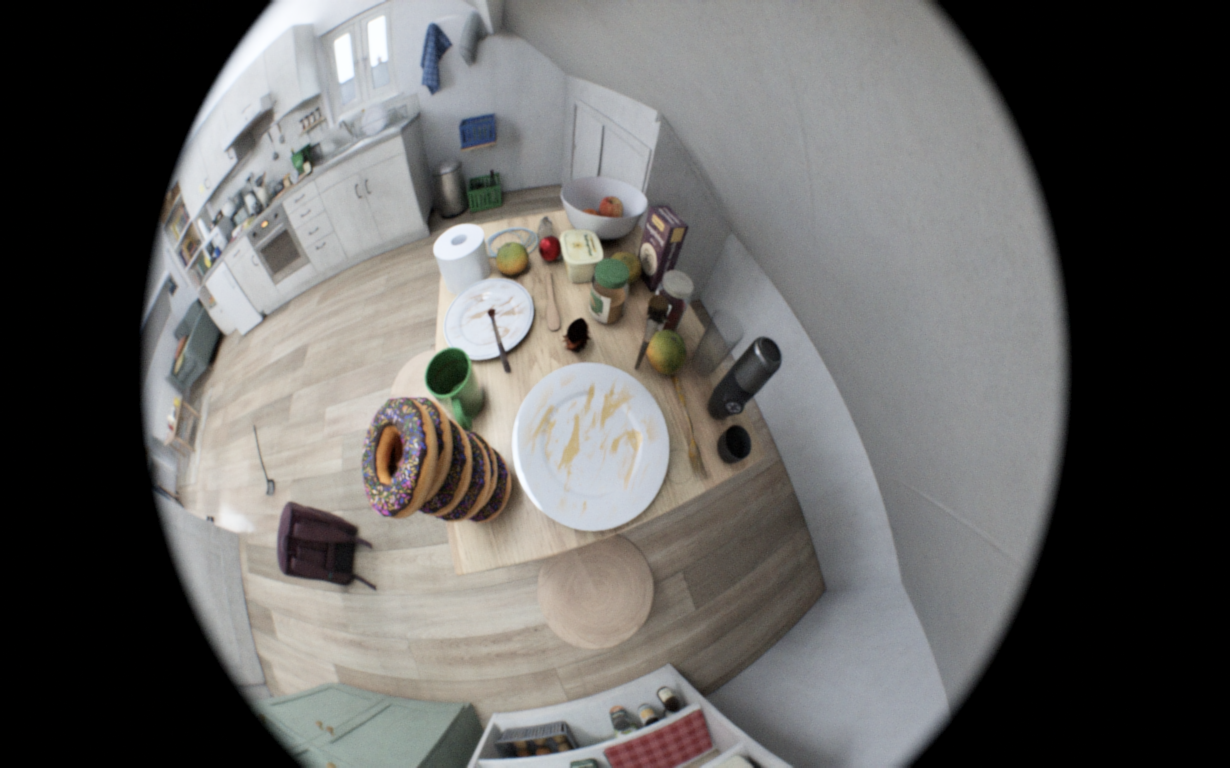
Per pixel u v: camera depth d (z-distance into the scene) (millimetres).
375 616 615
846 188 219
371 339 1284
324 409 1007
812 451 1060
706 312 1723
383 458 193
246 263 690
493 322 375
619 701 607
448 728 328
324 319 1289
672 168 955
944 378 156
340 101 786
